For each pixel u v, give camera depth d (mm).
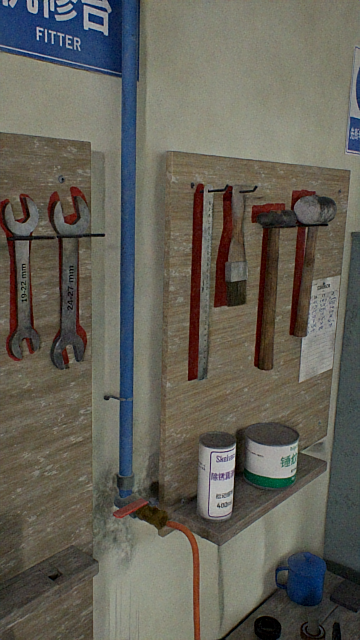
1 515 751
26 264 709
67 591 780
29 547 795
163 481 1000
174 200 901
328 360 1408
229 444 983
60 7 731
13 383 731
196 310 988
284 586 1449
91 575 810
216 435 1018
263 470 1106
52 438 794
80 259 780
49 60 732
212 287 1012
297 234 1201
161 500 1011
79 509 855
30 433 764
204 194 926
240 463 1180
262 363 1149
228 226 1017
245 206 1046
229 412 1118
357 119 1392
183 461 1031
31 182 703
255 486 1121
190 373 1004
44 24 718
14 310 714
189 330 982
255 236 1086
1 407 723
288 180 1141
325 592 1464
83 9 758
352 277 1490
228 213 1011
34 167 703
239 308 1086
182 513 1020
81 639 905
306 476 1171
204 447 978
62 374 789
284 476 1109
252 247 1085
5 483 747
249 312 1113
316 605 1416
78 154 749
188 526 1004
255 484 1121
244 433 1173
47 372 769
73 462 831
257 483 1117
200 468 994
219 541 961
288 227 1104
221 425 1104
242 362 1124
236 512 1029
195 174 929
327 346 1391
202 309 969
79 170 754
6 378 722
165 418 975
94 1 769
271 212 1086
